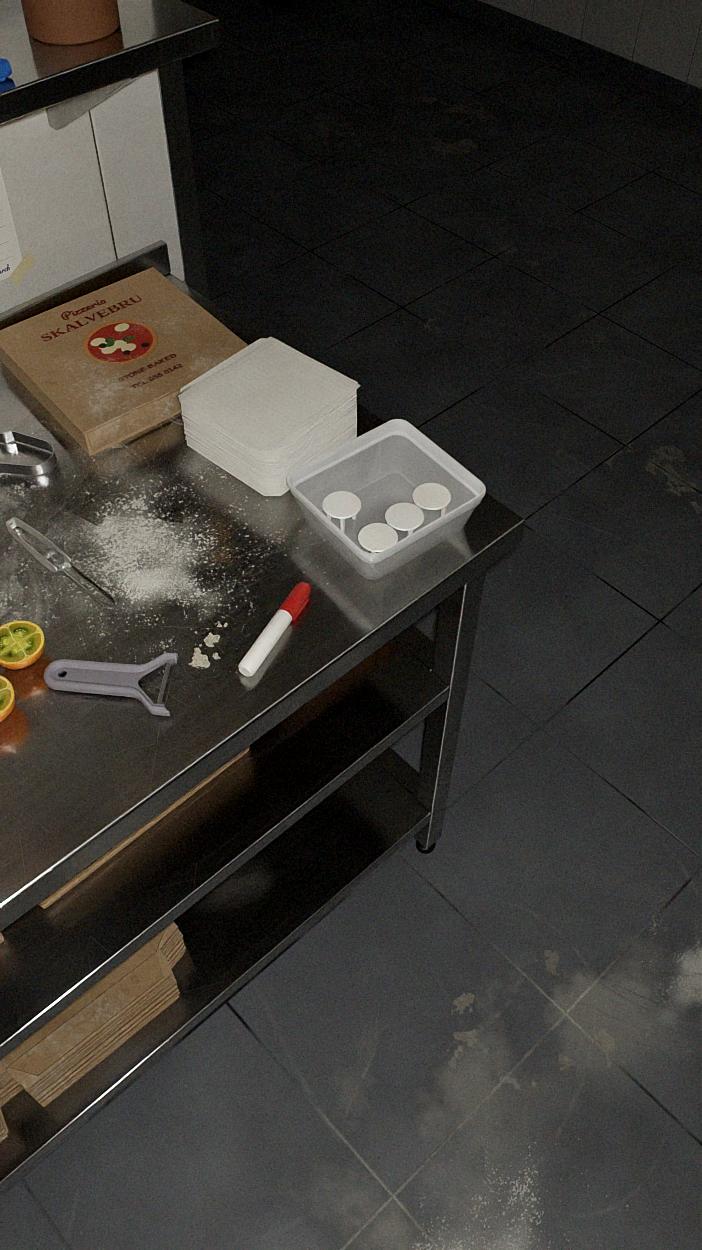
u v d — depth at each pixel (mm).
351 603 1111
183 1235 1488
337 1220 1503
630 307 2964
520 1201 1520
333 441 1239
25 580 1129
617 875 1854
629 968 1746
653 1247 1480
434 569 1142
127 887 1242
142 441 1274
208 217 3260
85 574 1135
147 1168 1545
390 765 1789
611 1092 1619
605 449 2575
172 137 1418
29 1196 1518
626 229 3235
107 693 1024
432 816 1746
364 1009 1701
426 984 1728
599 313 2945
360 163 3488
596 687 2116
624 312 2948
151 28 1060
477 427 2624
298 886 1647
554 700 2095
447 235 3200
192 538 1169
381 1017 1693
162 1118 1591
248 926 1605
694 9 3553
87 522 1185
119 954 1194
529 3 4038
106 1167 1545
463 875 1853
